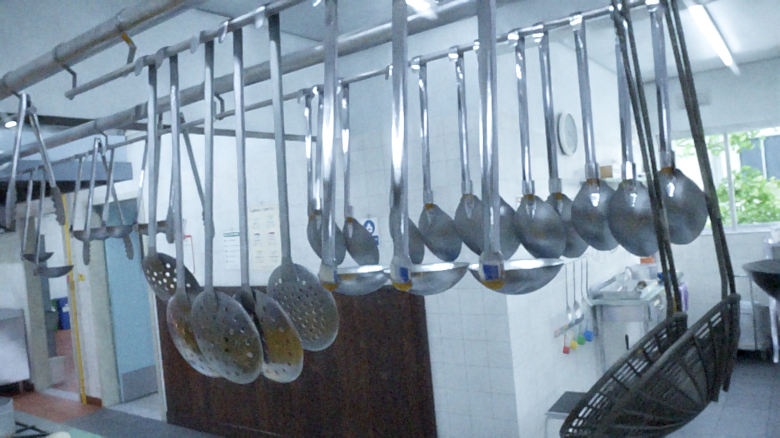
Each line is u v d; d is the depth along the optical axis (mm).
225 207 4586
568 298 4049
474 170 3315
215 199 4652
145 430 5052
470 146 3321
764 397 4405
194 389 4940
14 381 6701
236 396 4623
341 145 3868
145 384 6186
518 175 3507
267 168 4287
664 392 452
